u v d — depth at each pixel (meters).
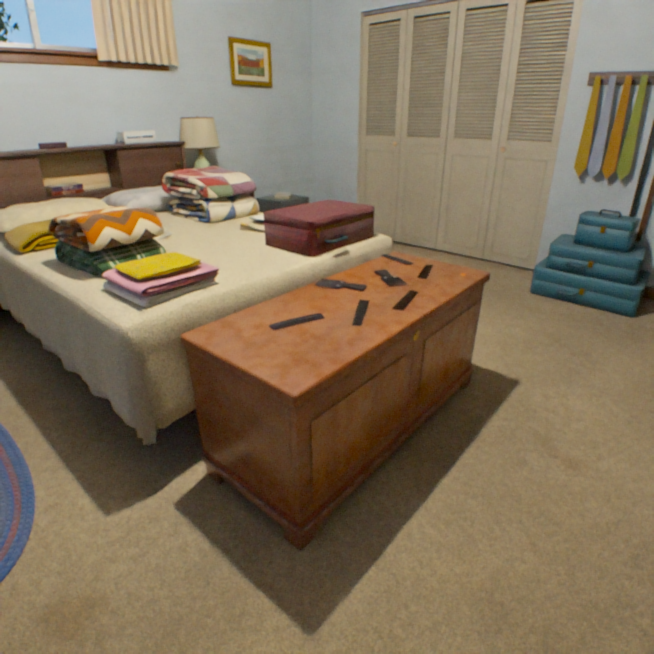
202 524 1.257
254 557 1.163
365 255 1.948
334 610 1.029
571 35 2.725
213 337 1.190
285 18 3.728
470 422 1.701
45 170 2.651
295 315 1.326
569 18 2.699
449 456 1.526
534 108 3.031
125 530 1.232
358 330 1.231
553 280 2.859
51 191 2.595
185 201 2.414
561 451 1.541
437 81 3.420
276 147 4.088
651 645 0.927
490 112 3.239
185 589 1.075
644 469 1.447
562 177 3.033
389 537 1.222
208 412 1.282
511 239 3.464
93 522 1.255
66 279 1.503
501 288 3.083
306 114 4.257
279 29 3.716
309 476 1.106
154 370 1.255
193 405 1.412
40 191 2.504
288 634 0.978
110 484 1.395
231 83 3.496
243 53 3.496
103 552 1.164
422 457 1.524
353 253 1.887
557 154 3.004
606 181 2.860
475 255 3.715
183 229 2.206
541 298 2.911
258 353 1.108
